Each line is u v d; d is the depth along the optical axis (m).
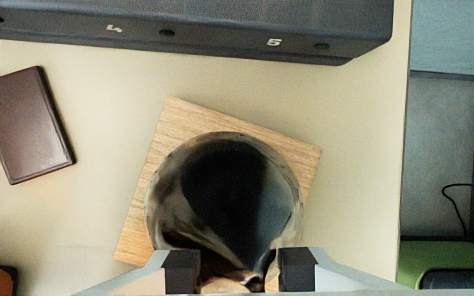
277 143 0.189
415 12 0.572
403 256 0.808
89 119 0.195
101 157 0.196
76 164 0.195
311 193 0.213
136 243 0.181
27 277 0.193
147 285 0.081
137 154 0.199
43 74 0.191
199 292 0.098
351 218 0.216
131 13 0.141
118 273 0.199
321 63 0.203
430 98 1.043
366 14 0.153
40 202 0.193
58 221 0.194
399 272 0.786
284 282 0.089
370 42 0.159
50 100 0.187
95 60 0.195
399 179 0.220
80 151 0.195
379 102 0.217
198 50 0.187
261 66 0.207
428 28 0.642
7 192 0.191
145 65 0.198
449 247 0.881
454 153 1.058
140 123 0.199
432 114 1.045
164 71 0.200
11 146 0.184
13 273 0.184
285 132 0.210
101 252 0.198
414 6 0.548
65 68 0.193
